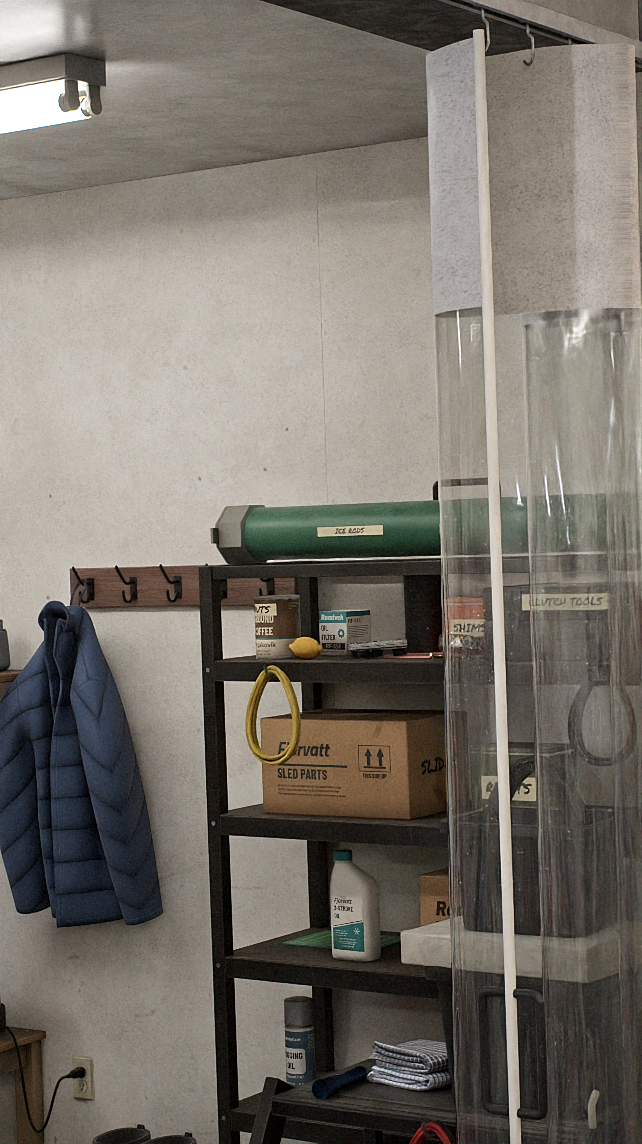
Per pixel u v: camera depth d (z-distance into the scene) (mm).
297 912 5395
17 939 5906
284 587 5361
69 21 3861
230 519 5065
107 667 5568
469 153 3203
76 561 5748
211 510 5499
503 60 3311
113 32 3956
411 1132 4196
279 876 5422
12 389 5850
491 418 3173
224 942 4984
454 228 3228
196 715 5547
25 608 5851
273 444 5388
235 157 5316
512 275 3315
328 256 5280
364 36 4059
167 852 5613
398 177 5164
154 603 5585
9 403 5858
